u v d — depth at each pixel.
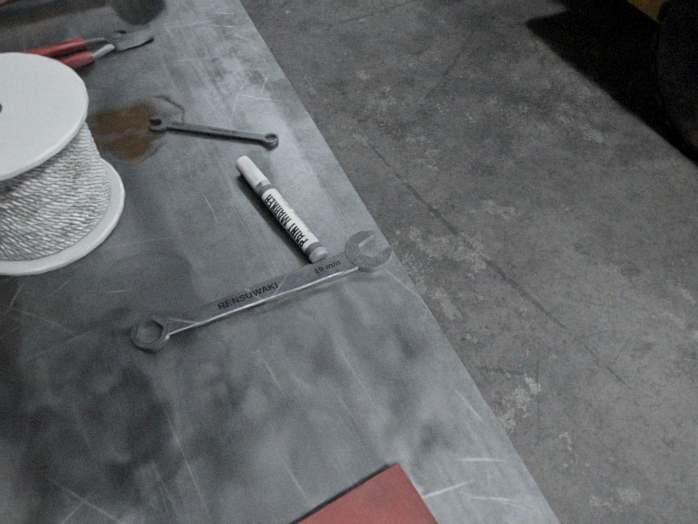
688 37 1.702
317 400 0.499
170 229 0.600
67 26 0.792
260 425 0.486
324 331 0.536
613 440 1.337
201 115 0.697
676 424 1.360
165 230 0.599
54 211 0.539
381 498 0.437
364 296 0.558
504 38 2.185
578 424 1.357
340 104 1.967
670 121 1.878
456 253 1.627
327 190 0.633
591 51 2.148
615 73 2.078
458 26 2.223
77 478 0.461
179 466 0.467
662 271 1.602
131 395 0.500
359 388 0.506
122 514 0.446
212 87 0.725
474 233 1.667
